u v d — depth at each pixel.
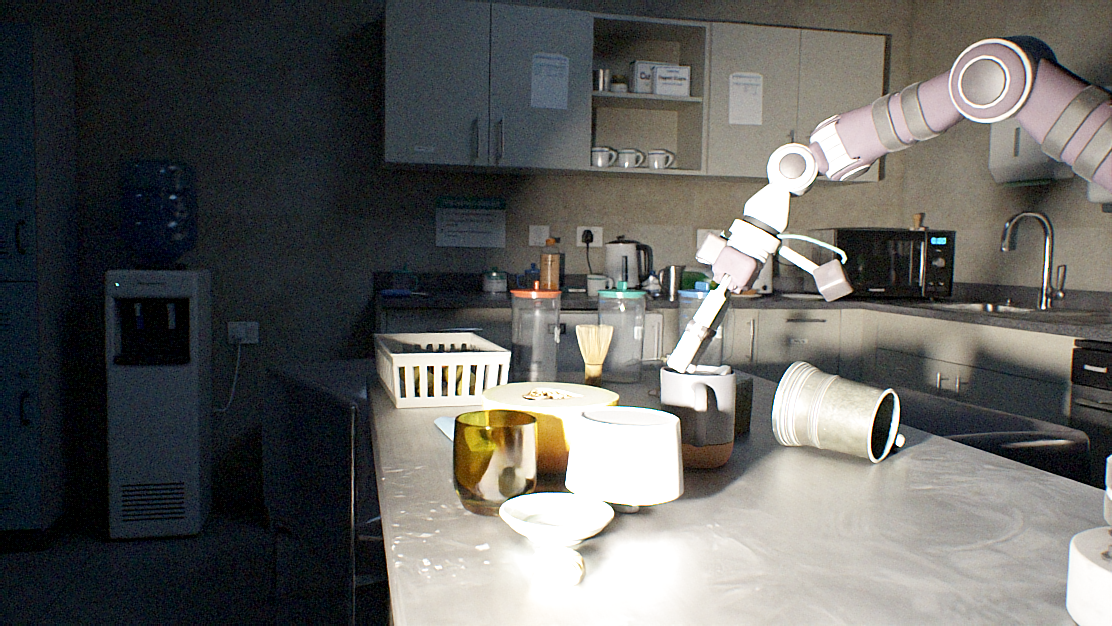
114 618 2.431
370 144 3.481
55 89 3.007
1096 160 0.566
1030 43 0.604
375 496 2.121
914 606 0.585
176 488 3.057
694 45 3.565
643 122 3.713
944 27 3.769
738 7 3.793
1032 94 0.591
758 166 3.523
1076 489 0.888
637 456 0.735
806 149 0.738
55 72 3.006
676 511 0.787
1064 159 0.590
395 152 3.191
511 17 3.251
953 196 3.709
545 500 0.753
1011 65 0.591
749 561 0.664
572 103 3.329
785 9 3.844
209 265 3.377
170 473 3.049
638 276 3.760
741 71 3.476
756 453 1.017
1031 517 0.790
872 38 3.596
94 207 3.269
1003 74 0.594
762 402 1.359
